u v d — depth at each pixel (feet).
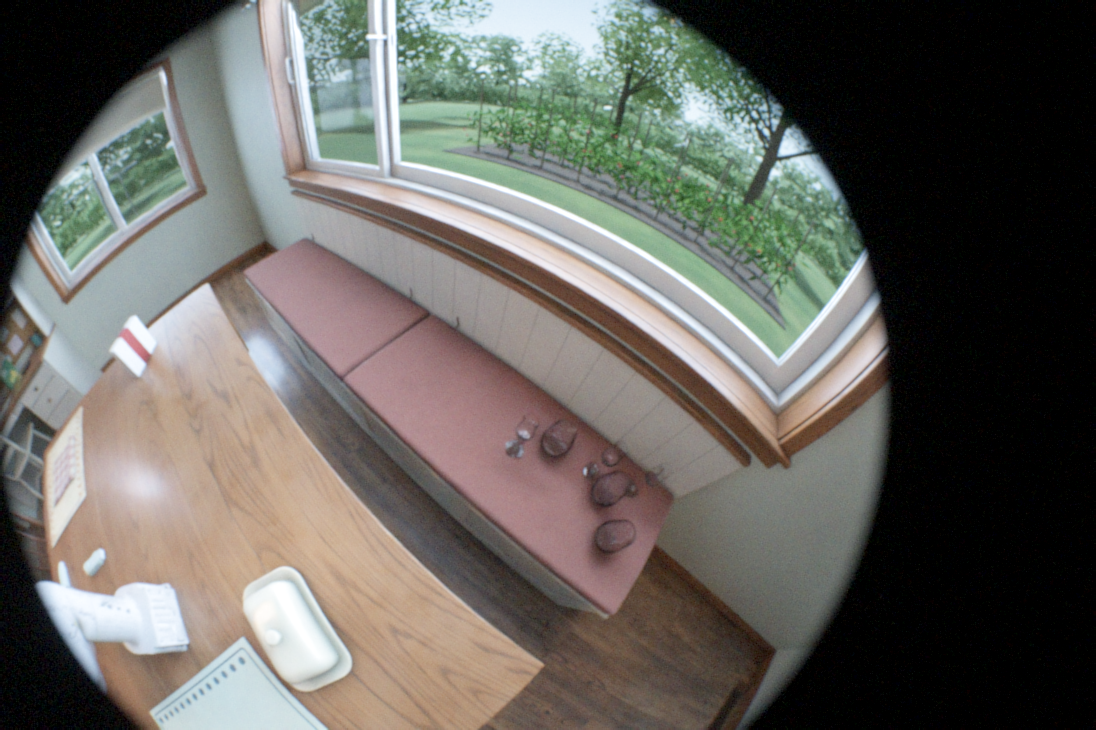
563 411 2.890
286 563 1.236
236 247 6.747
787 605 1.409
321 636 1.003
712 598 2.641
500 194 2.386
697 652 2.319
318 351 3.276
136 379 1.834
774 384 1.414
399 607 1.164
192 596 1.045
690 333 1.776
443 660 1.026
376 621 1.120
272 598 0.978
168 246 5.000
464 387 3.023
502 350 3.163
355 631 1.085
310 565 1.244
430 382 3.049
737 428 1.539
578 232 2.130
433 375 3.097
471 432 2.758
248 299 6.160
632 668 2.429
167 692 0.629
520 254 2.148
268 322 5.674
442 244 2.727
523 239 2.294
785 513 1.351
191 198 4.688
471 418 2.836
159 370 1.885
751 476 1.600
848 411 0.639
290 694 0.843
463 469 2.567
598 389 2.482
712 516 2.163
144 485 1.350
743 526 1.842
